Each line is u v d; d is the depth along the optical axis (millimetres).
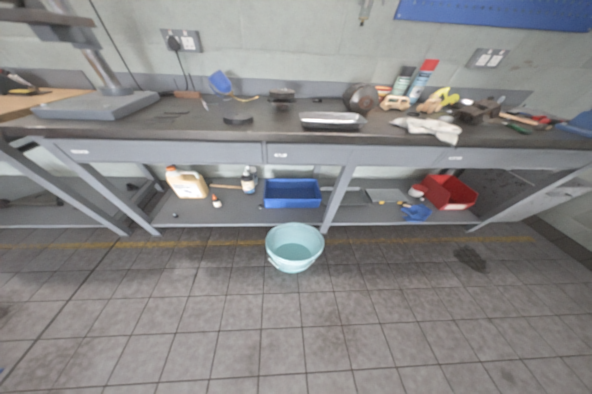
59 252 1161
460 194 1459
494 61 963
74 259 1130
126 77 977
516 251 1328
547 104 1206
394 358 834
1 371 743
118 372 760
